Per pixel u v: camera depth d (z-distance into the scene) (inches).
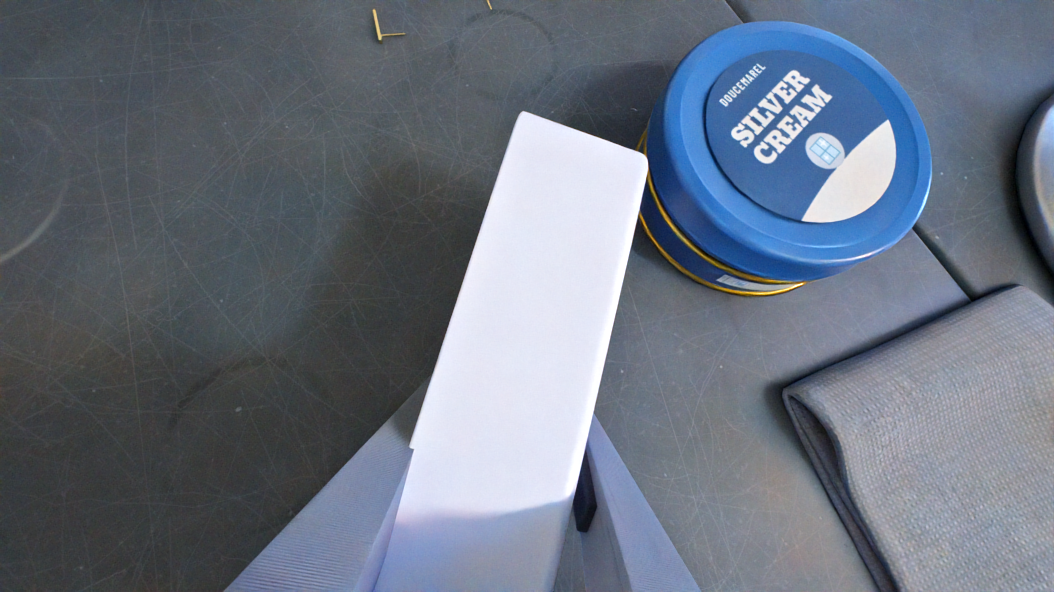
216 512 4.71
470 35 6.50
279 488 4.82
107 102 5.79
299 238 5.53
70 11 6.08
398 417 3.01
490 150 6.05
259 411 5.00
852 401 5.09
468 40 6.48
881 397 5.12
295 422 5.00
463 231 5.73
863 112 4.99
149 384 4.98
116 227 5.39
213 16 6.24
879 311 5.91
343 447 4.97
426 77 6.26
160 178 5.59
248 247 5.45
